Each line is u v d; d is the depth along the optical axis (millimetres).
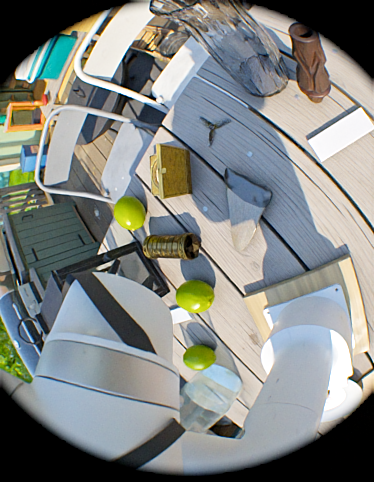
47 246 1535
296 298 277
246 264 331
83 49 386
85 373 61
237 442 109
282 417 113
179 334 465
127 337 82
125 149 815
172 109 333
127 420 51
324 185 236
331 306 228
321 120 212
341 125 192
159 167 264
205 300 335
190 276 401
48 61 780
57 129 622
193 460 99
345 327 200
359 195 210
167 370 83
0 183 5741
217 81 275
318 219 252
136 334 86
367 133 178
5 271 1189
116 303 100
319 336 195
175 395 78
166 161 274
